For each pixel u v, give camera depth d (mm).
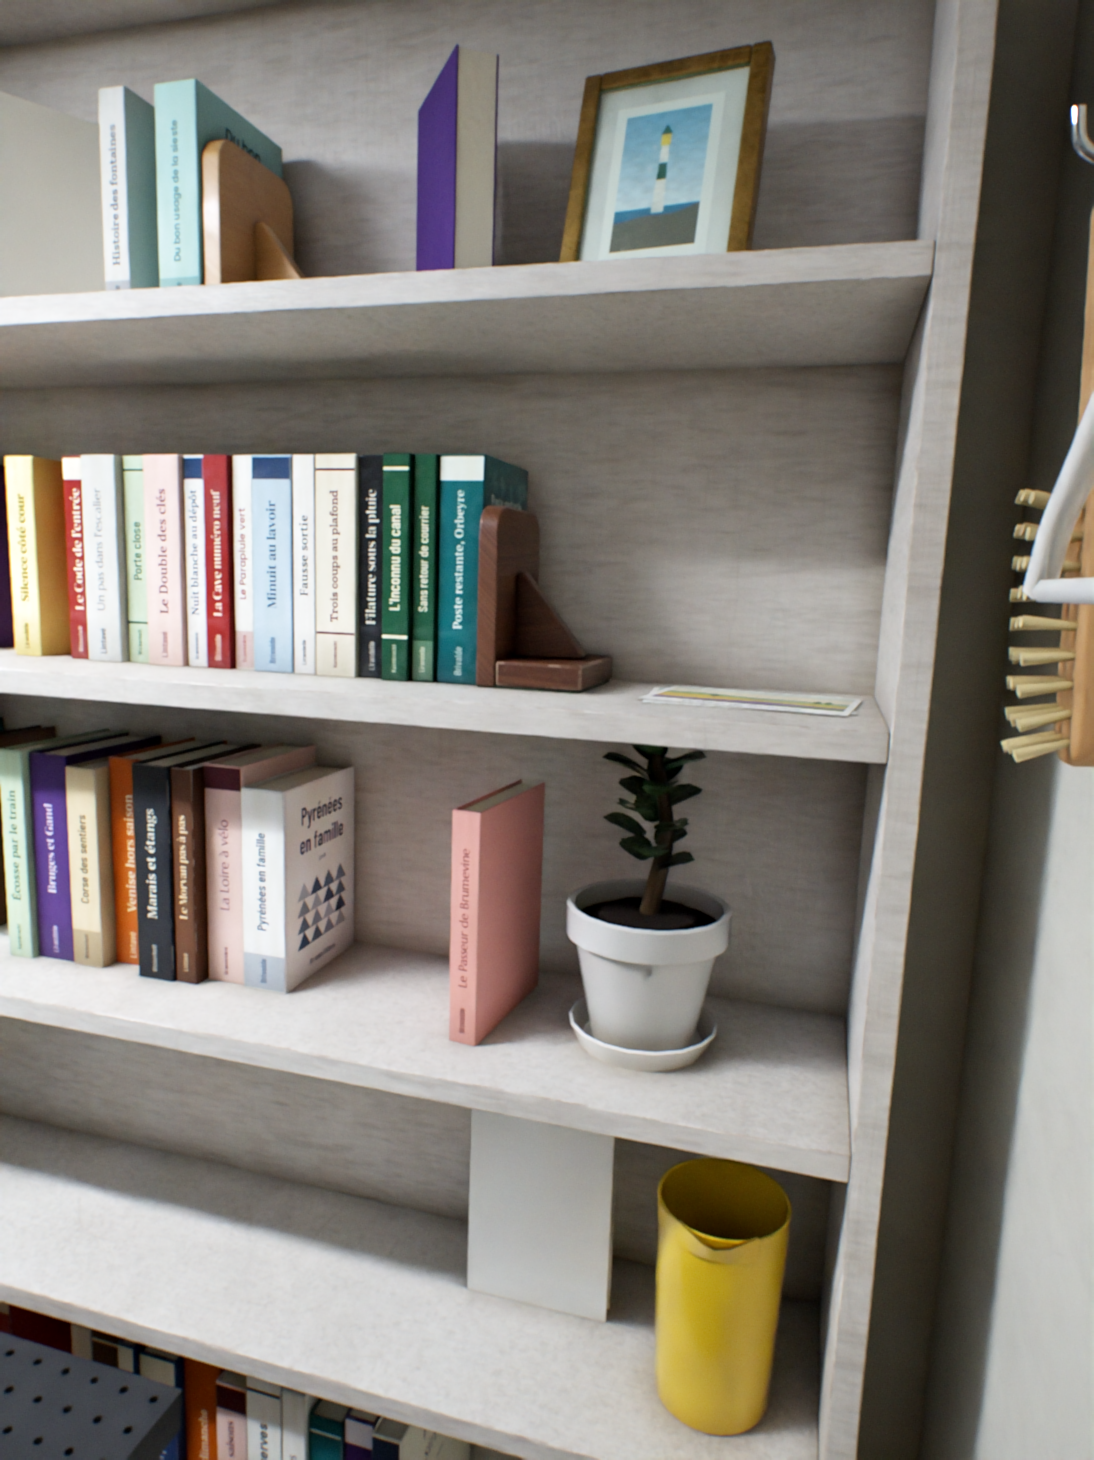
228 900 835
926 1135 845
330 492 761
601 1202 819
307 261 865
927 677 560
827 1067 732
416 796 911
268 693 693
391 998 826
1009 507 755
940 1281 844
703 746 608
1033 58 709
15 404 977
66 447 967
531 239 805
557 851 877
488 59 683
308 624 784
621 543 820
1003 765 747
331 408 879
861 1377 634
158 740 967
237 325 691
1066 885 540
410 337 708
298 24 836
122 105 748
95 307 689
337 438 881
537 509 837
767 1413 749
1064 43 702
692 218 666
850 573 771
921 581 554
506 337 699
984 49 508
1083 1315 452
